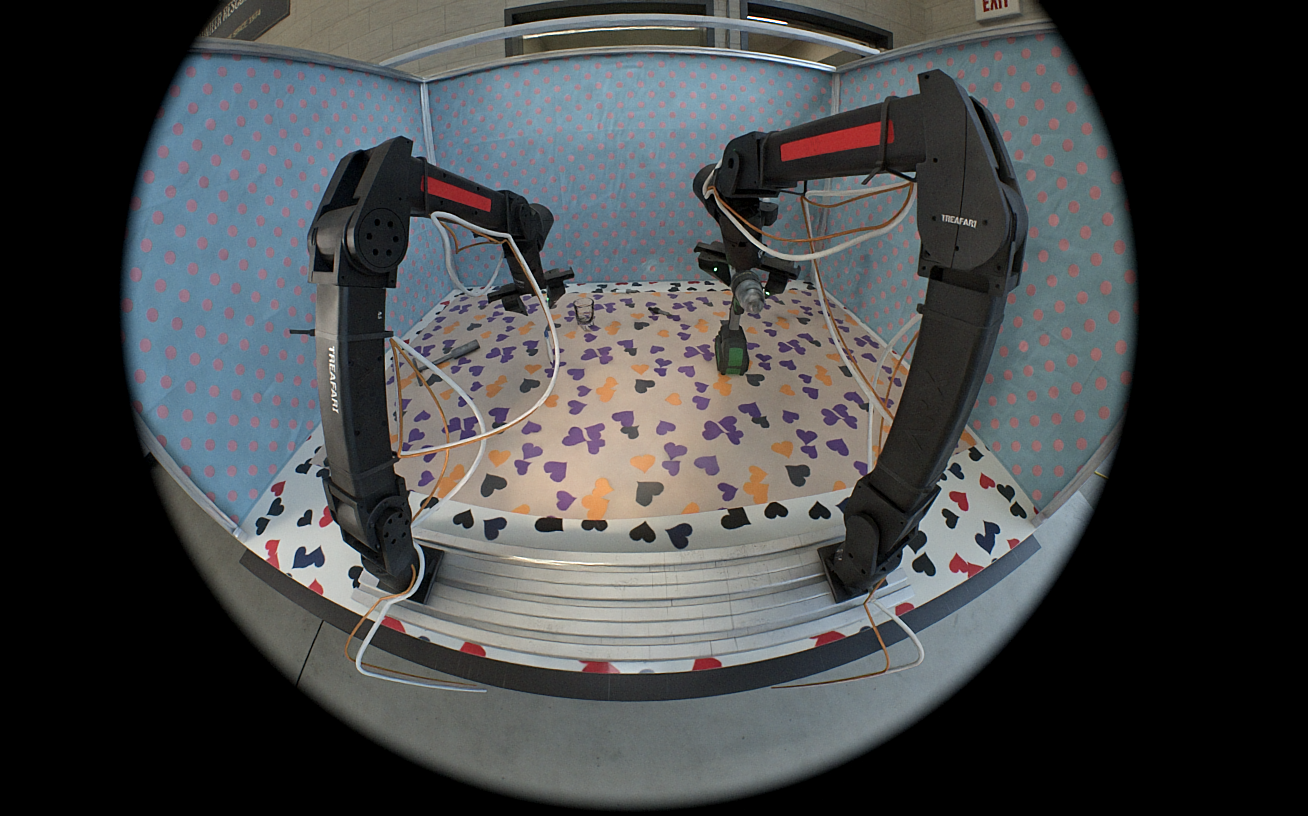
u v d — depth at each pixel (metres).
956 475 0.334
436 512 0.359
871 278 0.759
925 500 0.173
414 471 0.416
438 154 0.889
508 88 0.808
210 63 0.164
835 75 0.748
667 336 0.781
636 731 0.381
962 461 0.352
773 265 0.439
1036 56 0.179
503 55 1.449
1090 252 0.178
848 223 0.849
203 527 0.497
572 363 0.690
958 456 0.364
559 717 0.409
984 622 0.356
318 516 0.302
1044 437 0.240
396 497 0.225
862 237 0.236
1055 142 0.203
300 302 0.451
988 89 0.301
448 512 0.362
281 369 0.394
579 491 0.411
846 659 0.173
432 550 0.273
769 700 0.417
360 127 0.568
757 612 0.223
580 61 0.779
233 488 0.241
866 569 0.185
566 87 0.814
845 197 0.848
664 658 0.192
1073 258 0.209
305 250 0.460
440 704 0.378
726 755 0.298
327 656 0.374
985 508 0.264
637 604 0.248
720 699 0.445
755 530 0.342
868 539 0.189
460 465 0.438
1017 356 0.319
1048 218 0.247
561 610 0.236
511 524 0.358
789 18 1.391
